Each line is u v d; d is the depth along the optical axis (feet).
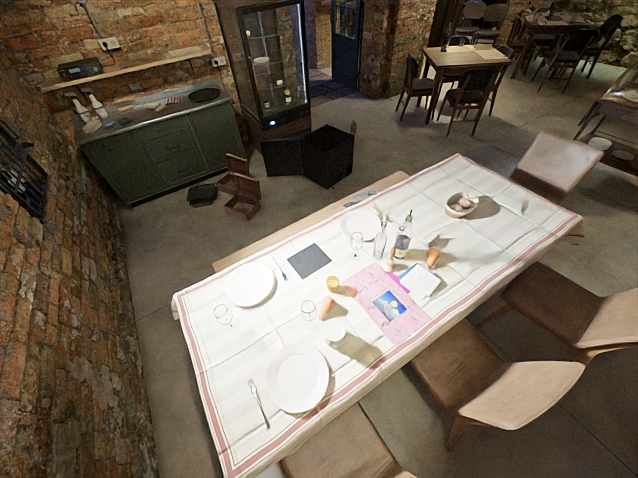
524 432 5.134
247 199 9.914
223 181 10.896
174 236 9.250
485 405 3.705
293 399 3.616
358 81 16.224
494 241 5.167
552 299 5.328
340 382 3.732
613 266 7.343
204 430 5.500
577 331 4.912
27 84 8.124
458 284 4.612
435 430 5.244
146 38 8.883
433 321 4.203
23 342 3.758
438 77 11.588
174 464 5.173
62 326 4.609
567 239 5.702
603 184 9.508
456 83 16.204
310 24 18.018
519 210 5.602
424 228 5.507
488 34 17.398
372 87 15.327
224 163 11.109
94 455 4.025
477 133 12.312
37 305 4.317
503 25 18.012
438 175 6.621
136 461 4.695
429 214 5.761
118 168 9.185
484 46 12.306
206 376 3.893
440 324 4.165
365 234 5.476
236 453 3.288
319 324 4.309
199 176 10.881
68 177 7.729
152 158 9.535
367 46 14.351
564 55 13.905
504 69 11.763
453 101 11.523
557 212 5.548
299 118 10.986
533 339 6.233
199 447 5.320
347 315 4.377
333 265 5.051
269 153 10.277
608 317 4.745
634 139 11.163
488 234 5.290
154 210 10.246
